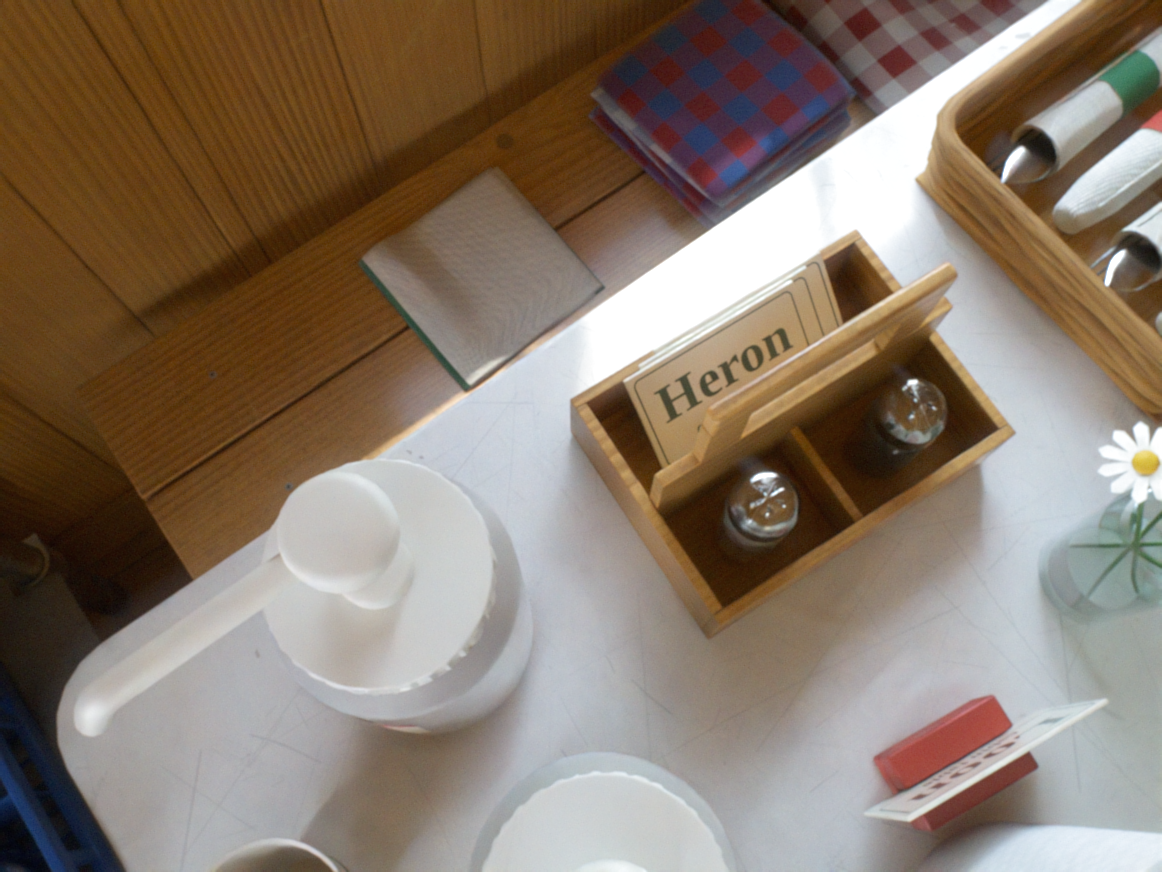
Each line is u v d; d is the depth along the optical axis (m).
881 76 1.069
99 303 1.009
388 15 0.936
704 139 1.019
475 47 1.049
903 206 0.732
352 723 0.636
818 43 1.096
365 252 1.054
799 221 0.729
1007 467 0.680
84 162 0.856
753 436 0.589
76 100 0.801
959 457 0.619
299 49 0.902
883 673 0.644
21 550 1.111
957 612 0.654
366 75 0.982
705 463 0.578
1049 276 0.673
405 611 0.462
